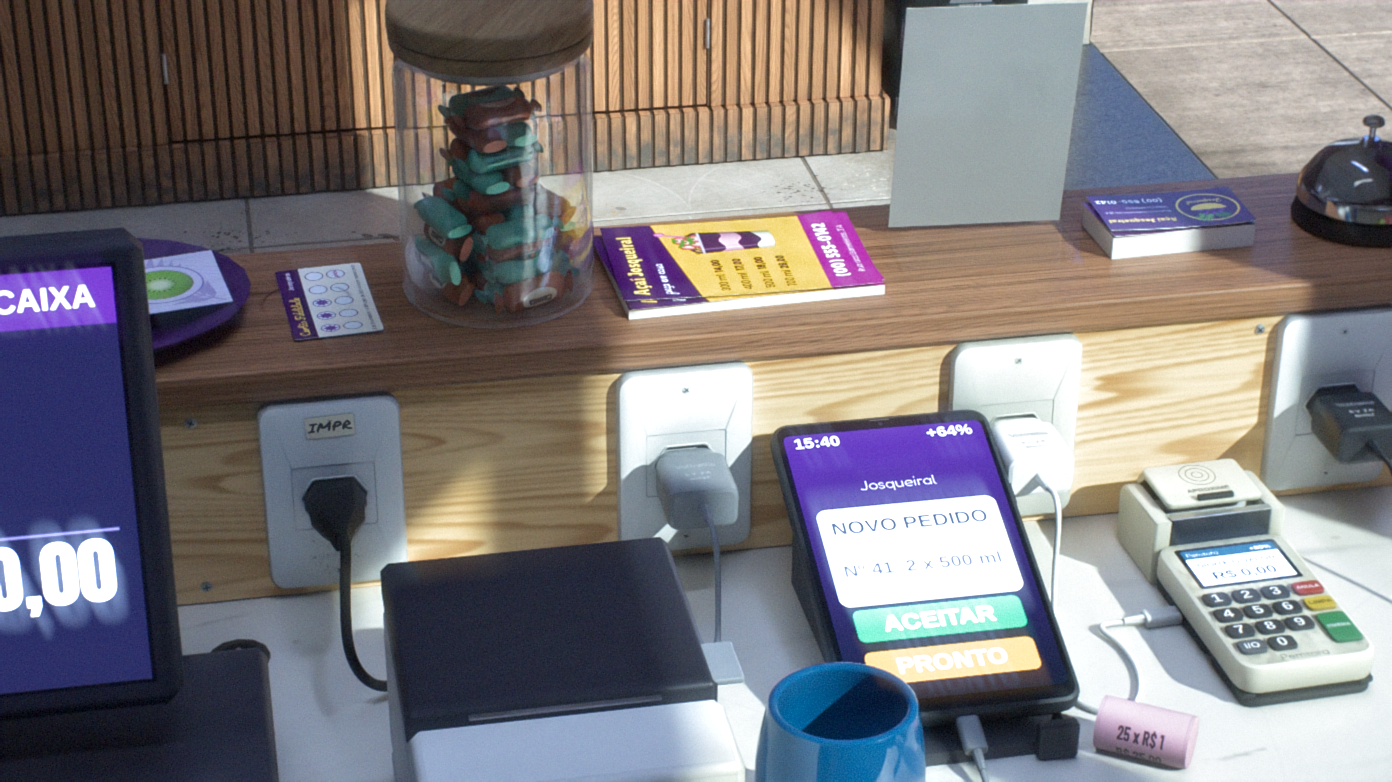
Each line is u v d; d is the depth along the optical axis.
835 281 1.502
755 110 4.341
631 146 4.324
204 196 4.224
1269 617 1.436
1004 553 1.436
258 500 1.465
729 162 4.381
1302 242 1.572
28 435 1.184
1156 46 4.874
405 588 1.269
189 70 4.135
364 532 1.479
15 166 4.138
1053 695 1.371
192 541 1.469
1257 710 1.403
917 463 1.478
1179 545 1.502
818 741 1.211
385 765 1.356
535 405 1.471
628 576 1.280
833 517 1.446
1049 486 1.472
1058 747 1.358
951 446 1.489
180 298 1.460
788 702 1.267
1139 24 4.977
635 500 1.503
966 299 1.502
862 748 1.210
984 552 1.436
